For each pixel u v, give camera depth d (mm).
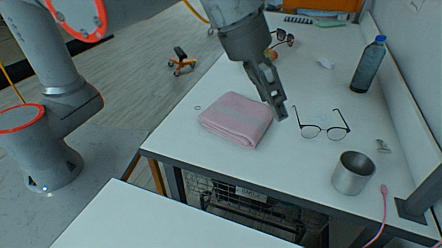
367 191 512
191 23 4246
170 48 3316
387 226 455
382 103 781
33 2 271
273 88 320
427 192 419
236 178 538
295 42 1216
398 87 721
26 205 603
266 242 425
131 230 440
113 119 2047
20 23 499
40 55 547
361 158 506
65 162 643
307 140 638
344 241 943
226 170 555
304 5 1331
